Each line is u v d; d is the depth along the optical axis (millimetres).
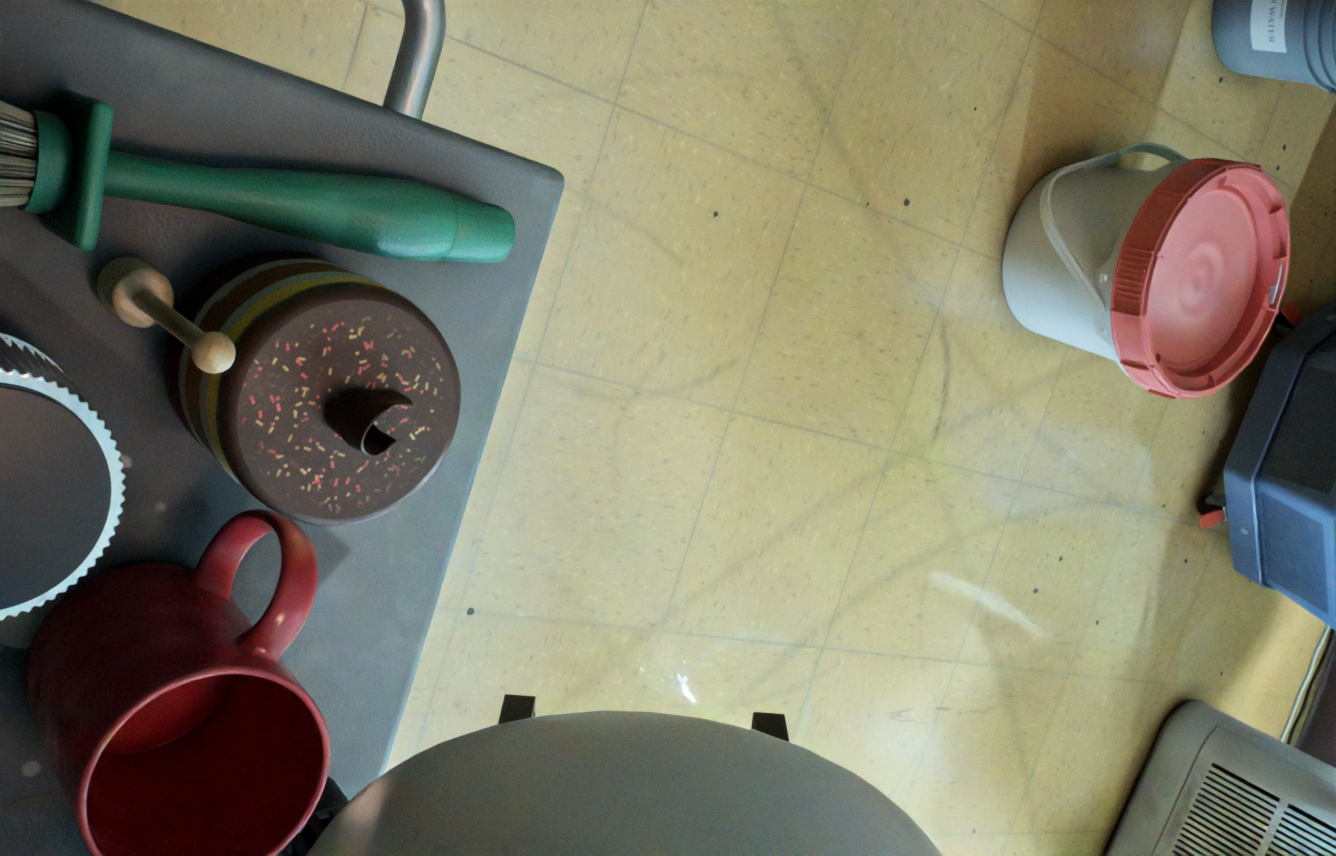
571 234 1487
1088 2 1855
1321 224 2344
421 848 119
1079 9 1849
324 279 444
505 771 128
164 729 513
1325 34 1865
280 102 478
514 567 1567
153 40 449
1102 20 1881
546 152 1441
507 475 1527
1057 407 2064
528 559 1576
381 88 1318
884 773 2071
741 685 1838
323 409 438
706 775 127
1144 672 2420
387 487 459
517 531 1556
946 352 1887
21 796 494
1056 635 2231
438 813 124
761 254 1648
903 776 2101
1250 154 2168
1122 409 2162
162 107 456
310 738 458
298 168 488
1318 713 2825
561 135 1446
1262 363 2360
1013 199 1879
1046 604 2191
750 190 1611
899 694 2039
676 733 135
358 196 474
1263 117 2160
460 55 1355
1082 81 1892
